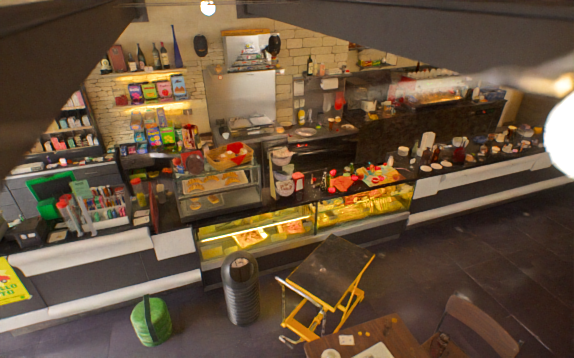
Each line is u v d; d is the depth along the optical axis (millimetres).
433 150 3869
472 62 1053
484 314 2089
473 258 3600
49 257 2355
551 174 4341
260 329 2874
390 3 1398
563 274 3394
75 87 942
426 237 3904
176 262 2910
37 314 2664
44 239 2374
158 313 2660
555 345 2728
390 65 4947
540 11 826
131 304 3103
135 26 3540
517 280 3329
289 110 4674
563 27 794
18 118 584
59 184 2522
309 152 4435
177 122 4115
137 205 2754
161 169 4466
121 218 2497
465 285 3278
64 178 2507
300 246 3336
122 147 4022
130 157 3989
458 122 5494
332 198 3084
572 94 801
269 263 3306
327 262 2726
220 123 4386
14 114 572
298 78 4468
